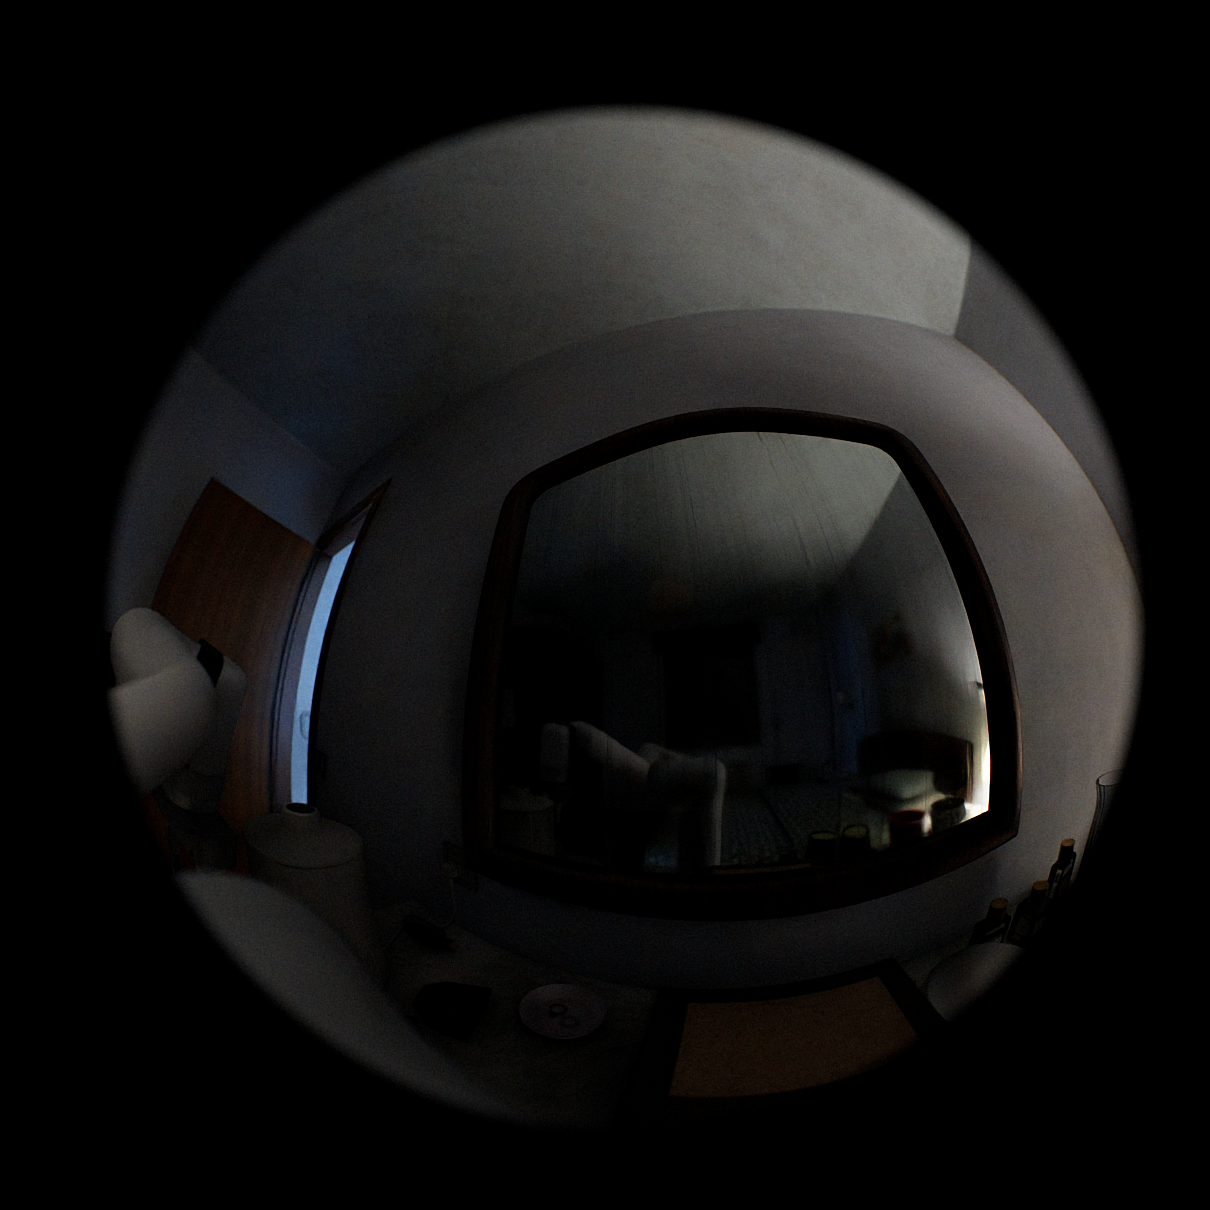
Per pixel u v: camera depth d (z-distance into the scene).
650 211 0.375
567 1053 0.085
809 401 0.468
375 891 0.378
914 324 0.485
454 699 0.470
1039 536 0.203
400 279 0.457
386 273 0.401
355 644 0.653
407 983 0.127
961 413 0.332
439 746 0.449
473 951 0.242
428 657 0.525
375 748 0.502
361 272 0.336
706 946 0.231
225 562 0.610
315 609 1.278
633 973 0.233
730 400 0.526
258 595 0.824
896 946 0.132
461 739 0.439
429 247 0.373
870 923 0.171
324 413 0.918
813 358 0.520
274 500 0.929
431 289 0.559
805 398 0.474
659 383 0.619
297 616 1.082
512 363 1.006
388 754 0.483
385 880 0.383
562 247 0.515
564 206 0.344
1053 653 0.156
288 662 0.995
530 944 0.282
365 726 0.535
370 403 0.993
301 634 1.095
